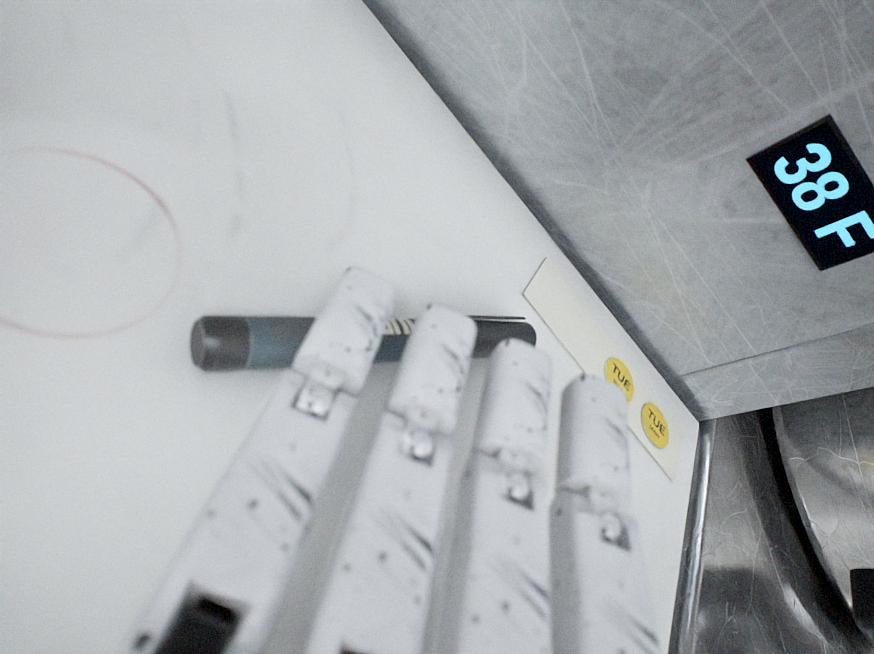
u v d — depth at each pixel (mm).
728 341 287
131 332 140
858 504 308
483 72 259
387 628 69
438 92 276
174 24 183
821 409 337
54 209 139
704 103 224
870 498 304
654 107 234
